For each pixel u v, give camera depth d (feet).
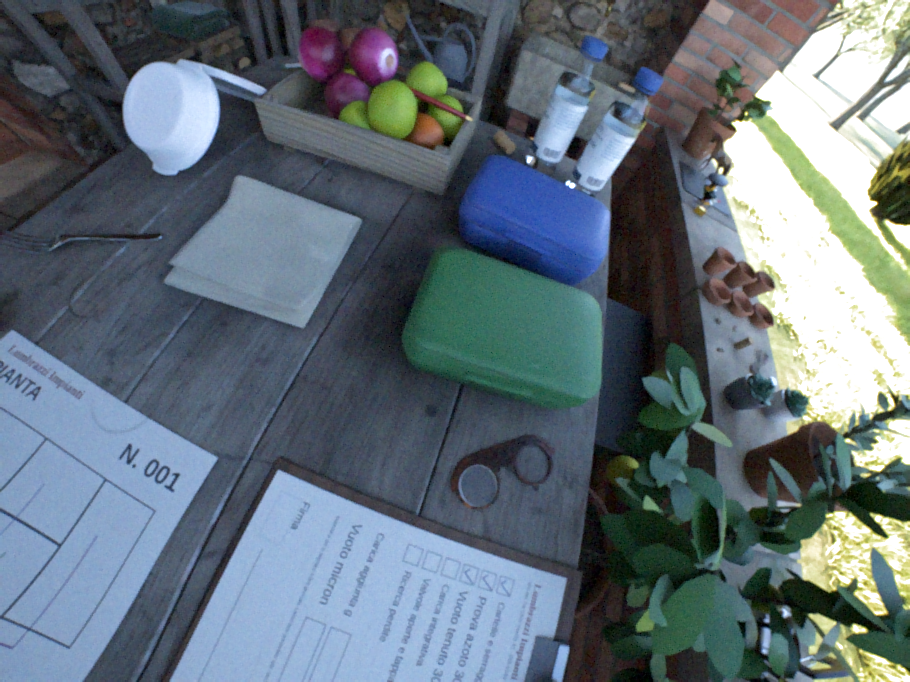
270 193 1.168
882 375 6.058
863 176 16.963
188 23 3.563
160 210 1.117
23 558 0.575
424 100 1.368
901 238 12.861
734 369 2.370
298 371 0.988
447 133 1.510
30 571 0.569
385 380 1.031
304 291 1.057
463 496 0.924
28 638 0.525
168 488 0.741
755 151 10.519
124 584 0.614
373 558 0.789
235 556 0.713
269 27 4.643
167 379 0.867
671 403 1.035
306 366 0.991
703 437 2.116
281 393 0.937
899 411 1.113
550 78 4.427
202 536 0.721
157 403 0.831
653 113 4.475
